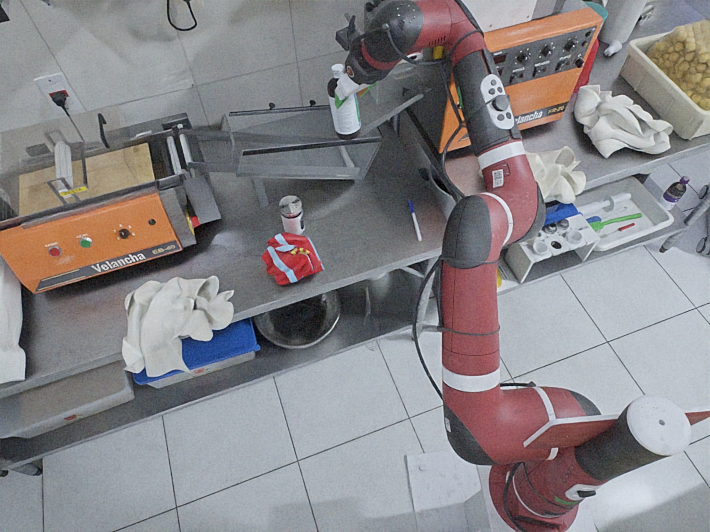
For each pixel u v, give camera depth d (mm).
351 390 1969
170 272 1388
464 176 1427
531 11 1219
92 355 1258
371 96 1447
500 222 834
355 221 1472
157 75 1460
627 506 1727
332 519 1723
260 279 1369
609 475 803
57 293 1359
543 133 1515
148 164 1315
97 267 1321
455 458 1811
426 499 1739
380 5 1162
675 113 1485
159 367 1331
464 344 865
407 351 2053
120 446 1870
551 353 2036
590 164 1443
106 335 1287
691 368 1990
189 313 1265
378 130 1450
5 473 1811
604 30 1724
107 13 1279
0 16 868
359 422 1901
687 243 2316
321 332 1879
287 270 1363
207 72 1508
